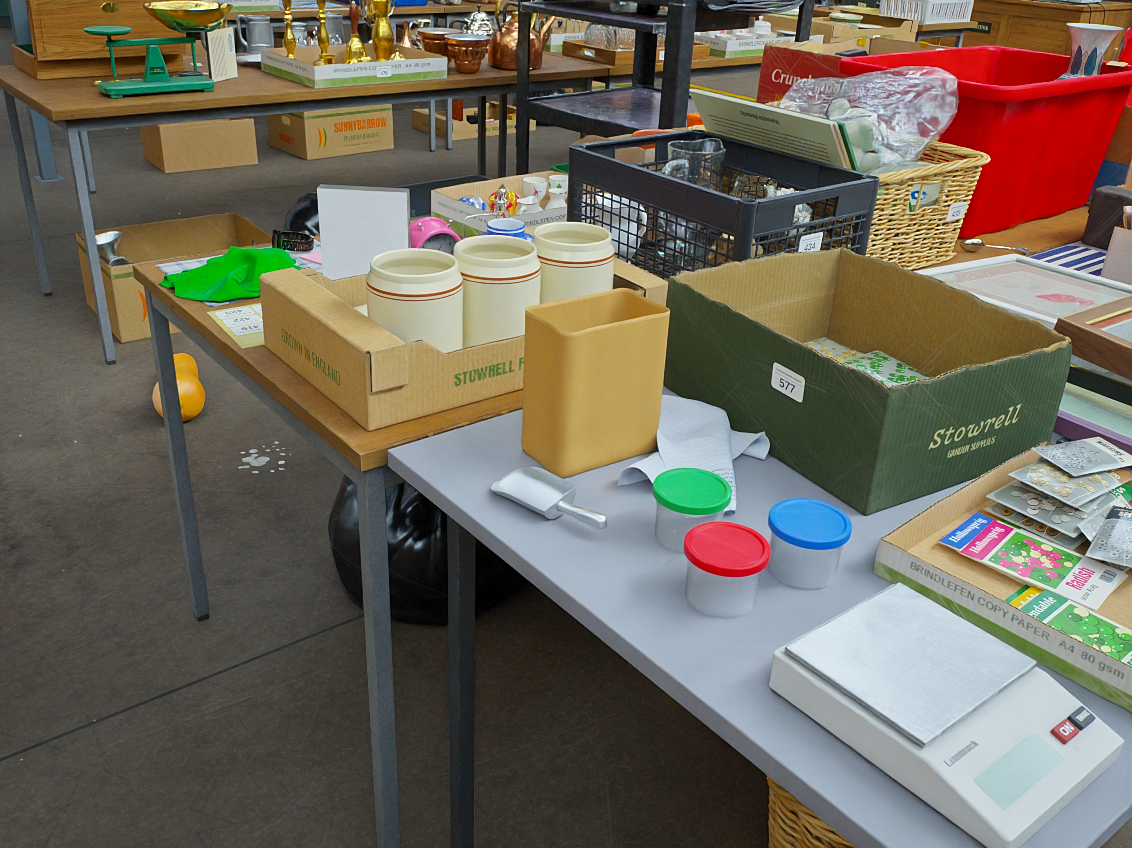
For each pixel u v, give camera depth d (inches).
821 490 44.53
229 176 193.11
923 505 43.78
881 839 28.03
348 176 196.94
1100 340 48.79
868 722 29.91
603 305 45.98
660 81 313.44
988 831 27.48
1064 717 30.78
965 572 39.14
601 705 71.90
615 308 46.56
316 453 101.62
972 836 28.00
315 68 118.76
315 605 80.39
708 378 49.77
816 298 57.03
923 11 198.99
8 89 114.81
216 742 67.27
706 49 155.31
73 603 79.30
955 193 70.60
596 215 69.87
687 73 109.84
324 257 59.64
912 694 30.43
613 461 45.63
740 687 33.18
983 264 66.47
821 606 37.19
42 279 134.27
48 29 113.57
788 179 67.64
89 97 109.36
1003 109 73.76
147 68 111.41
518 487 43.34
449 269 47.94
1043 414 46.66
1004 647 32.56
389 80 125.17
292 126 206.90
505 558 40.15
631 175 62.20
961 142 76.04
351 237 59.07
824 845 54.66
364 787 64.48
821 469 44.33
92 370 116.14
